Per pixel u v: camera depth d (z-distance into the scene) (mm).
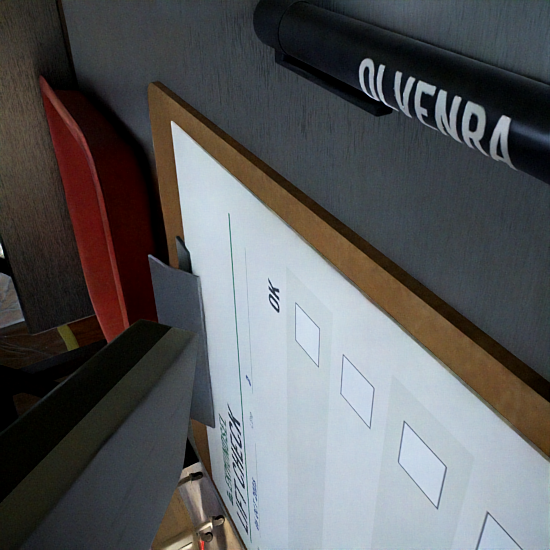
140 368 52
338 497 164
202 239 222
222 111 179
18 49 412
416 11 91
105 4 285
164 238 302
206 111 192
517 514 95
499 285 91
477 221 91
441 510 116
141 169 296
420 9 90
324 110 124
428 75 80
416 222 105
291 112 138
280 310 167
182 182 227
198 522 6231
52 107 418
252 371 208
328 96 121
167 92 220
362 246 121
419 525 126
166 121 228
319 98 125
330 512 173
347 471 154
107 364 52
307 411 169
